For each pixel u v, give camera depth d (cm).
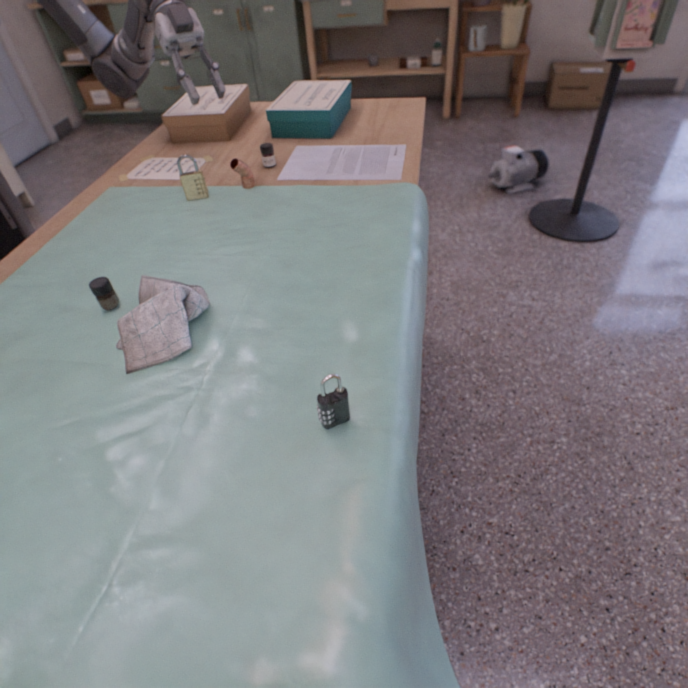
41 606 36.5
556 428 147.6
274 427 47.9
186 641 34.0
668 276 198.1
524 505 130.2
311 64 338.5
